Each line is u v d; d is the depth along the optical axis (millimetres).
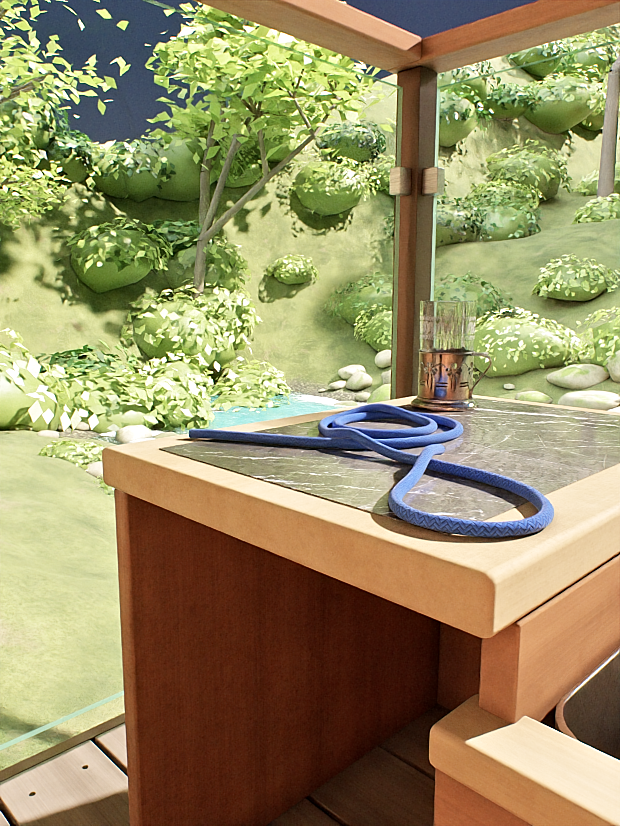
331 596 784
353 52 1061
